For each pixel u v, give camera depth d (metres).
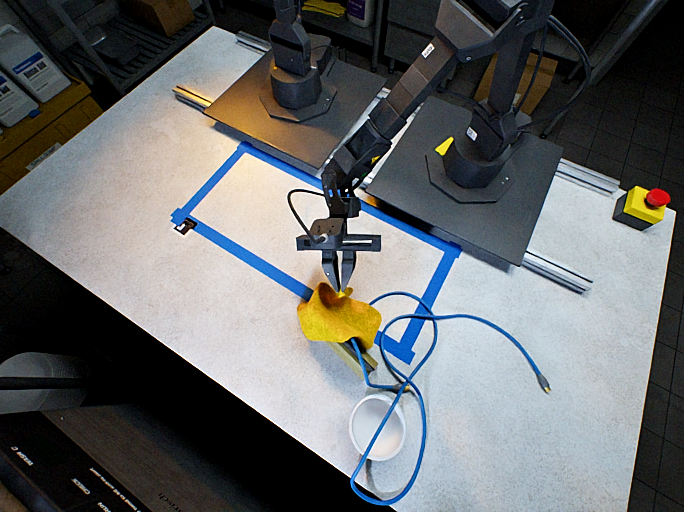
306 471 1.164
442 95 2.000
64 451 0.534
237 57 0.961
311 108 0.807
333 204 0.493
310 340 0.607
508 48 0.442
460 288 0.651
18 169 1.522
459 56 0.370
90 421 0.668
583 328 0.616
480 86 1.856
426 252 0.685
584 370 0.584
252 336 0.610
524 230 0.667
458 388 0.571
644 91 2.014
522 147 0.763
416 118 0.804
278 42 0.712
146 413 0.855
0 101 1.408
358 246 0.512
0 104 1.413
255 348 0.601
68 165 0.786
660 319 1.400
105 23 1.807
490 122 0.583
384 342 0.605
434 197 0.702
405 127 0.840
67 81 1.589
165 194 0.750
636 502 1.124
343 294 0.551
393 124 0.426
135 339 1.364
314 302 0.545
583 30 1.844
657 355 1.335
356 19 1.948
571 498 0.503
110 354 1.338
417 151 0.758
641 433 1.214
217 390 1.279
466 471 0.518
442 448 0.532
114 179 0.768
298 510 0.867
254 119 0.803
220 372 0.583
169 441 0.790
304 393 0.568
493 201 0.690
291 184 0.762
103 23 1.799
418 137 0.777
